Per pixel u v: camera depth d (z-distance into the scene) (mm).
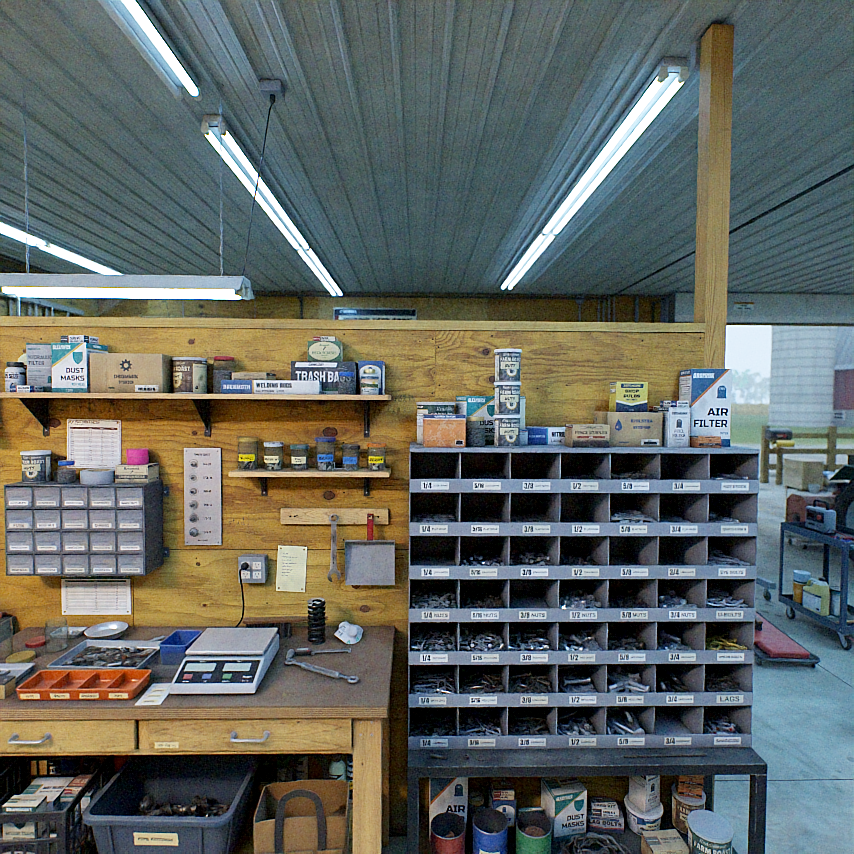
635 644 2171
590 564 2128
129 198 4411
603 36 2418
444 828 2167
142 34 2353
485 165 3748
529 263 6033
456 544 2189
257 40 2458
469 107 3009
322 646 2158
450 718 2212
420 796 2395
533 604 2234
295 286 7772
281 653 2096
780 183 4015
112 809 1999
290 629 2250
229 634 2036
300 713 1738
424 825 2318
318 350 2192
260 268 6736
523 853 2065
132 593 2335
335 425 2329
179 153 3597
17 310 6337
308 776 2380
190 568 2337
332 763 2273
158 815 1984
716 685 2164
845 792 2677
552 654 2072
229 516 2333
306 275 7082
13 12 2292
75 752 1757
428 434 2051
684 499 2250
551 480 2048
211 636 2018
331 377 2187
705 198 2352
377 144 3444
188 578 2338
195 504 2314
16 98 2949
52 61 2604
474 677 2204
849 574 6088
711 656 2086
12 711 1718
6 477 2306
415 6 2240
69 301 7419
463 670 2292
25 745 1734
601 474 2148
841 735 3136
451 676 2257
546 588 2254
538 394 2344
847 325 8422
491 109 3029
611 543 2365
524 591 2364
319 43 2478
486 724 2231
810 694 3576
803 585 4725
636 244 5605
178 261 6419
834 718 3305
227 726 1747
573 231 5179
